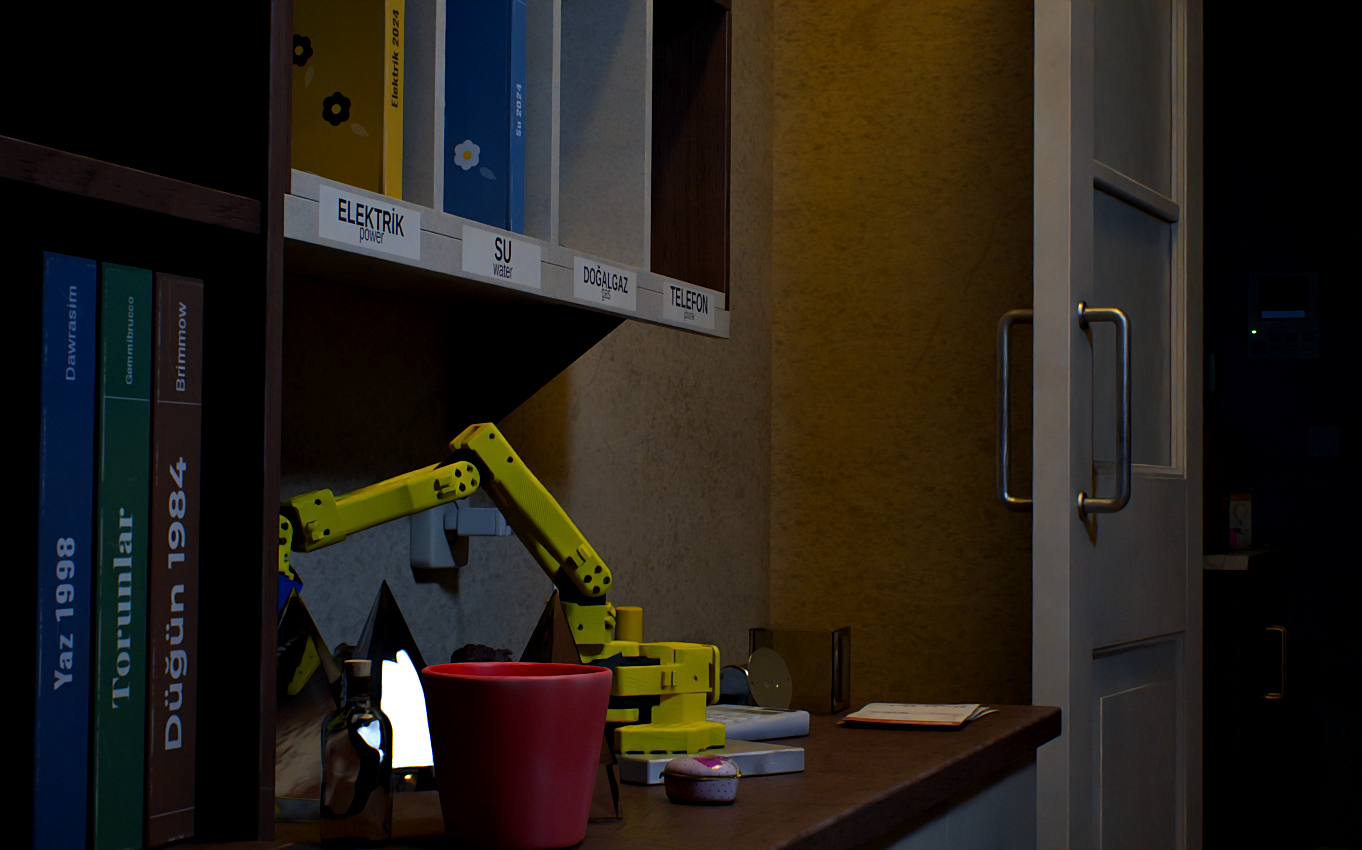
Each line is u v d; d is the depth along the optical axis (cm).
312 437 199.7
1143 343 289.1
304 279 198.4
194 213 116.4
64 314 110.2
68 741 110.4
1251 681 467.1
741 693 211.6
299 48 164.3
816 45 331.3
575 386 258.6
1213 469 457.9
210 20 124.3
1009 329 258.9
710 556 304.4
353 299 207.1
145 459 117.0
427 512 217.4
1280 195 638.6
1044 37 254.0
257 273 122.9
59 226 119.2
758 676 210.6
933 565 323.3
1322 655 630.6
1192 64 307.5
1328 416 632.5
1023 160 321.8
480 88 184.2
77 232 121.8
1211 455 456.7
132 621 115.8
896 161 327.1
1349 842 626.6
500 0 184.0
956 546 322.5
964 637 321.7
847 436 327.7
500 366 225.9
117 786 114.4
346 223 151.6
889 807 161.8
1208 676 449.7
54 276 109.4
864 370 327.3
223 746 122.4
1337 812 627.9
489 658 199.9
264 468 122.3
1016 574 319.8
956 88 325.0
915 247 325.8
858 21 329.6
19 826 107.8
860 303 327.9
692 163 230.6
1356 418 630.3
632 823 144.2
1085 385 257.3
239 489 122.7
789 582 329.4
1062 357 251.9
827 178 330.0
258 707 121.9
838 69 330.2
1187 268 303.9
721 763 153.7
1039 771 251.1
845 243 328.9
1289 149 638.3
